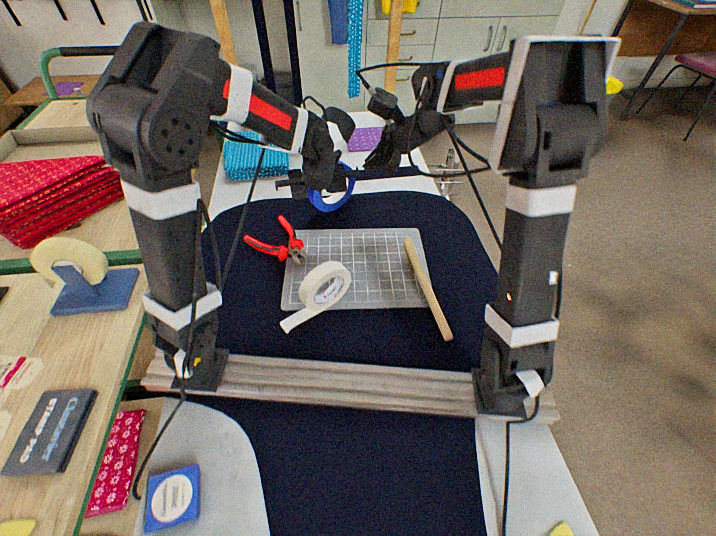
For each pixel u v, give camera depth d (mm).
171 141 299
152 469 477
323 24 2048
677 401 1304
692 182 2242
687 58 2477
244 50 2582
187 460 485
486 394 494
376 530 436
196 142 322
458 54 2272
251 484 467
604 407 1286
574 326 1514
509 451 465
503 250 408
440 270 722
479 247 767
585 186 2196
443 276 711
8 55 2418
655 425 1246
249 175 910
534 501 459
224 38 919
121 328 576
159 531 433
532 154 327
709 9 2225
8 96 2485
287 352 594
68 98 1181
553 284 392
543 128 316
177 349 483
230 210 836
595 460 1169
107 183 789
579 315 1552
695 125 2757
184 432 509
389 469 480
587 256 1793
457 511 450
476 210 2024
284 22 2482
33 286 630
